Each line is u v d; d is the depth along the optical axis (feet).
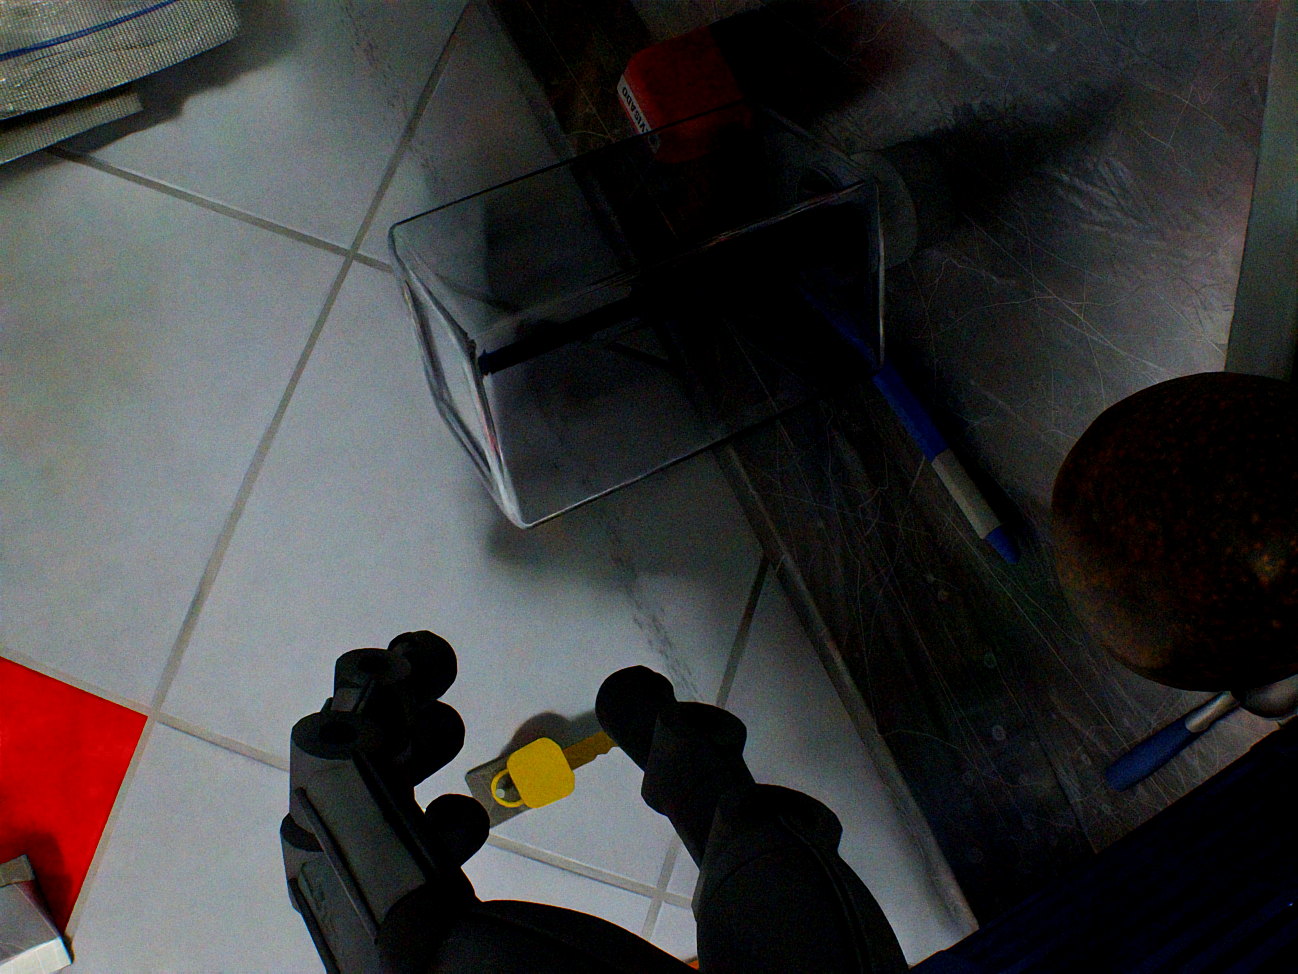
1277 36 0.769
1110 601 0.811
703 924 0.603
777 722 1.583
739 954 0.558
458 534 1.585
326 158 1.700
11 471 1.510
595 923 0.568
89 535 1.506
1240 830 0.940
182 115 1.684
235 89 1.708
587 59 1.725
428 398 1.628
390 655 0.817
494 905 0.579
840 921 0.557
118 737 1.444
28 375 1.548
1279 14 0.759
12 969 1.335
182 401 1.573
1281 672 0.816
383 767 0.691
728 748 0.777
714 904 0.602
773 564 1.611
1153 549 0.770
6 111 1.373
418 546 1.572
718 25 1.427
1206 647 0.774
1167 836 1.008
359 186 1.696
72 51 1.395
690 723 0.792
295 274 1.646
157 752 1.448
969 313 1.316
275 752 1.472
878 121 1.320
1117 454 0.808
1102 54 0.967
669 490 1.646
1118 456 0.806
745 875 0.601
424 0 1.798
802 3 1.354
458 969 0.551
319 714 0.731
